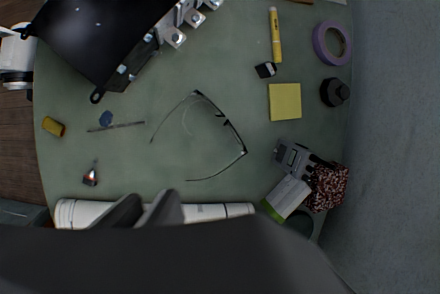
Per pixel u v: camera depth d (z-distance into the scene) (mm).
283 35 370
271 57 378
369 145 421
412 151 293
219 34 348
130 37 217
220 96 379
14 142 903
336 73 416
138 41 221
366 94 424
